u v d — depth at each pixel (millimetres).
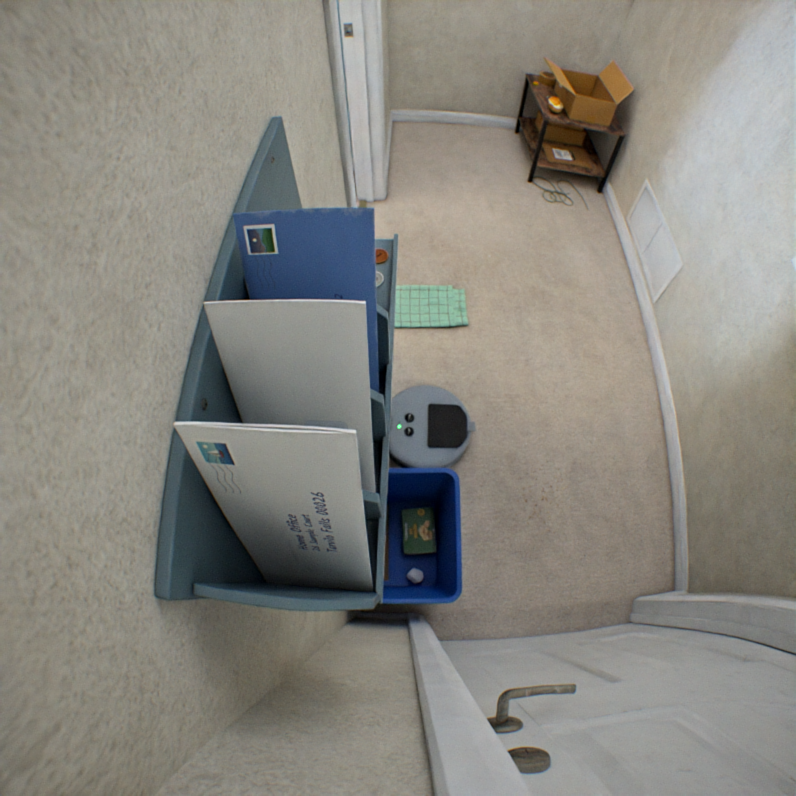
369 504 337
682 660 713
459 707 364
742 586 1041
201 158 257
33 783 127
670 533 1508
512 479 1611
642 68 1562
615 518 1544
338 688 474
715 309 1309
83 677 146
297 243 313
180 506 244
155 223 216
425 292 1905
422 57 1993
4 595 115
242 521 310
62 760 136
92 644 154
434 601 1114
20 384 125
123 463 201
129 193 184
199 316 290
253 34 294
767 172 979
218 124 271
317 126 587
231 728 287
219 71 251
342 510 289
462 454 1607
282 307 267
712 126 1180
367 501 323
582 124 1787
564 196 2182
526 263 1989
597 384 1755
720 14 1144
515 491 1594
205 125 251
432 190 2172
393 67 2067
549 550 1508
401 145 2329
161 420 244
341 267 328
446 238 2041
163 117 198
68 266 148
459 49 1925
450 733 289
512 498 1584
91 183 152
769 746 390
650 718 474
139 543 211
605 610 1409
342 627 1070
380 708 400
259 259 322
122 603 185
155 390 236
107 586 174
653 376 1771
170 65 192
